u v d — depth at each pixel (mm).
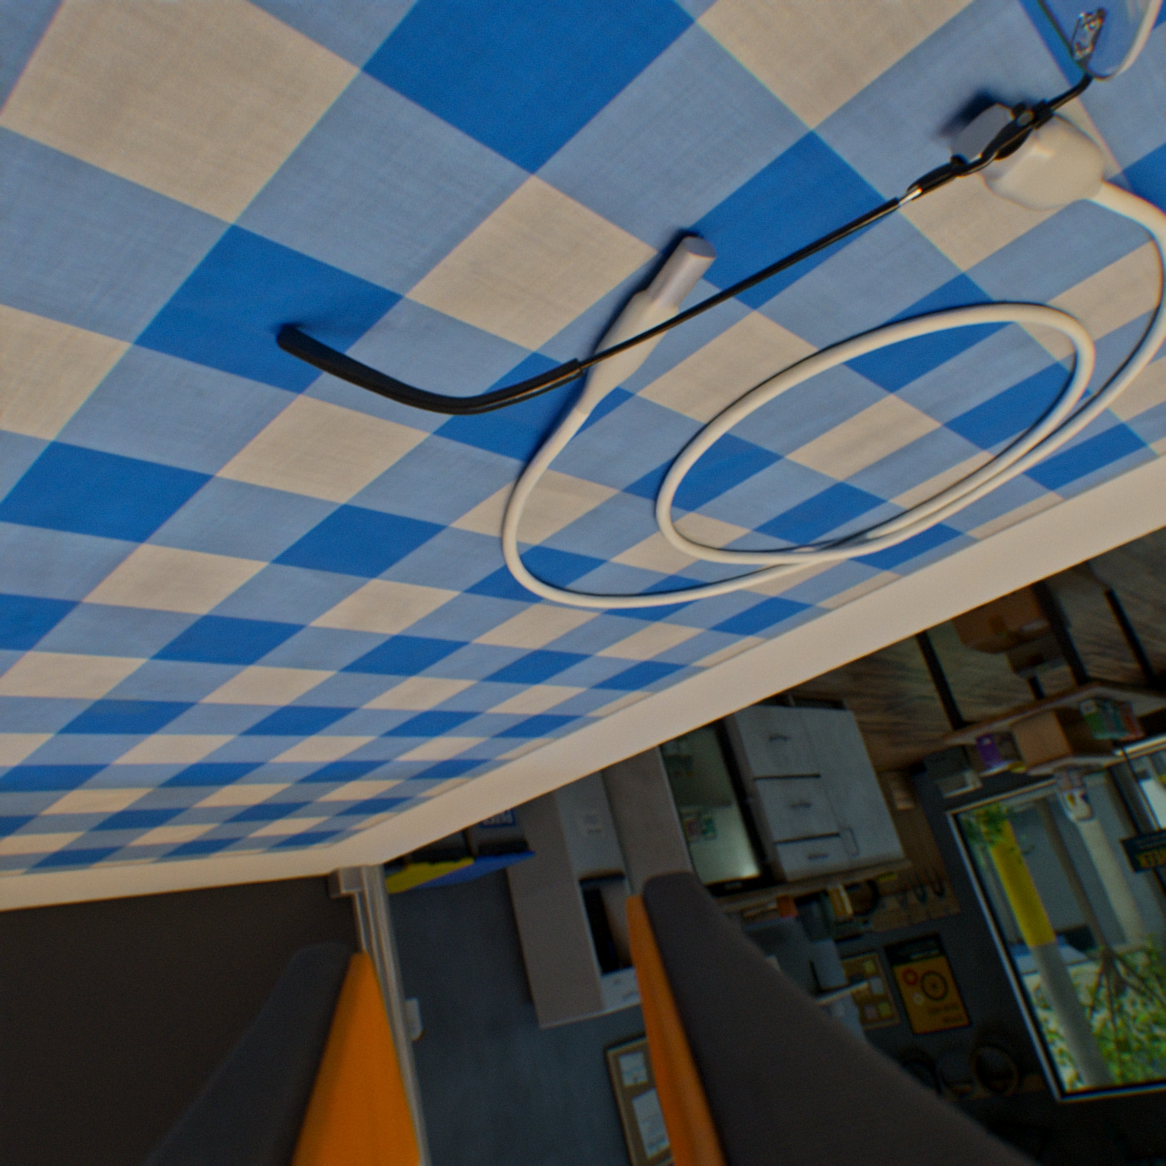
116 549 235
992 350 251
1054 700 2987
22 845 457
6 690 294
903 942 8706
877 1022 8756
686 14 140
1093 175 177
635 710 512
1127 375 276
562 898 3551
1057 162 171
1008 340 248
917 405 269
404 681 376
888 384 254
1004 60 162
